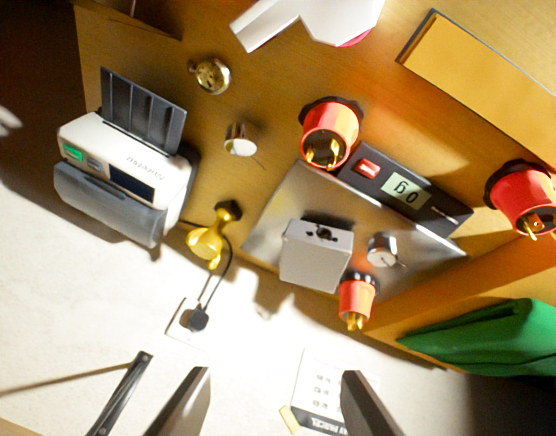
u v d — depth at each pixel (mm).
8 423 268
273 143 345
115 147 315
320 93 279
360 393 90
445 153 285
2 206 423
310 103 291
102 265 445
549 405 702
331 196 332
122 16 207
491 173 284
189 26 260
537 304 297
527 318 293
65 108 621
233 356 448
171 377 387
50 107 602
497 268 346
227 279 537
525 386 708
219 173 411
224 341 458
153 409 351
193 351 425
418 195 313
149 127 322
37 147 523
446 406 555
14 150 495
